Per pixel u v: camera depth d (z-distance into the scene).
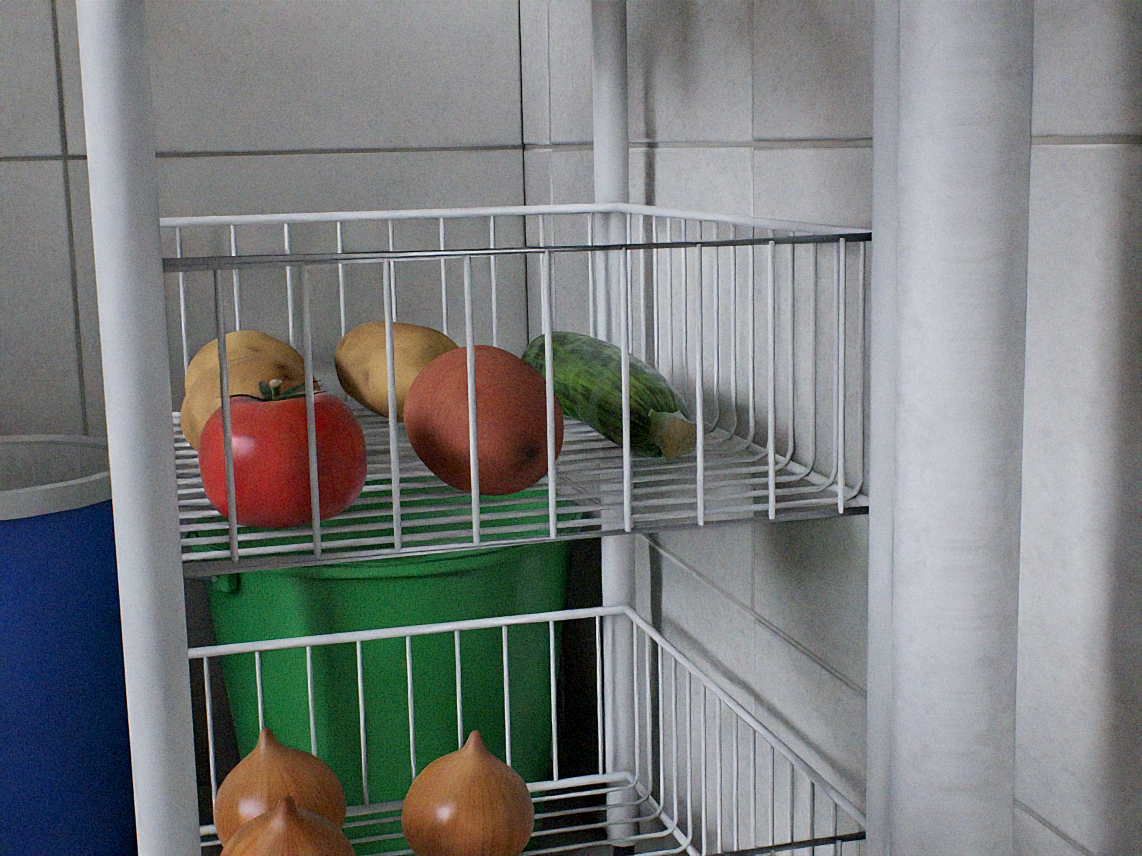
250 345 0.840
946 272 0.466
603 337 0.989
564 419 0.885
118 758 1.103
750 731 0.813
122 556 0.558
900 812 0.505
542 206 0.957
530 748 1.122
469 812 0.869
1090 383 0.557
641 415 0.750
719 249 0.892
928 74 0.460
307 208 1.262
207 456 0.625
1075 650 0.577
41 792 1.056
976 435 0.472
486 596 1.052
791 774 0.767
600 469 0.743
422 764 1.066
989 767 0.491
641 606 1.078
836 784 0.787
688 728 0.909
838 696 0.778
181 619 0.568
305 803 0.887
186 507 1.274
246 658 1.077
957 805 0.492
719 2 0.869
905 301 0.478
